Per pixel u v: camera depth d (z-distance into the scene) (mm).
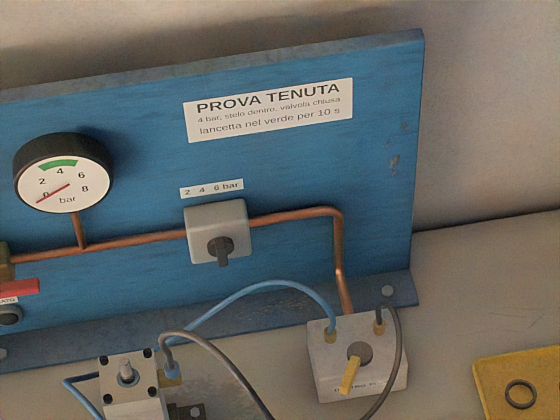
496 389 1336
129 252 1312
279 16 1171
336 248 1344
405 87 1184
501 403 1327
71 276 1327
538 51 1269
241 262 1360
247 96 1156
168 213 1272
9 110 1119
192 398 1344
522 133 1368
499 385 1339
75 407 1342
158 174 1222
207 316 1334
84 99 1124
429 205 1442
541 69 1291
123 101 1134
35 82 1184
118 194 1235
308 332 1333
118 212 1257
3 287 1246
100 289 1354
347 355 1304
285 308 1398
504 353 1364
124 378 1158
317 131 1212
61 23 1132
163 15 1145
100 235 1281
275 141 1213
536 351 1351
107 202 1242
